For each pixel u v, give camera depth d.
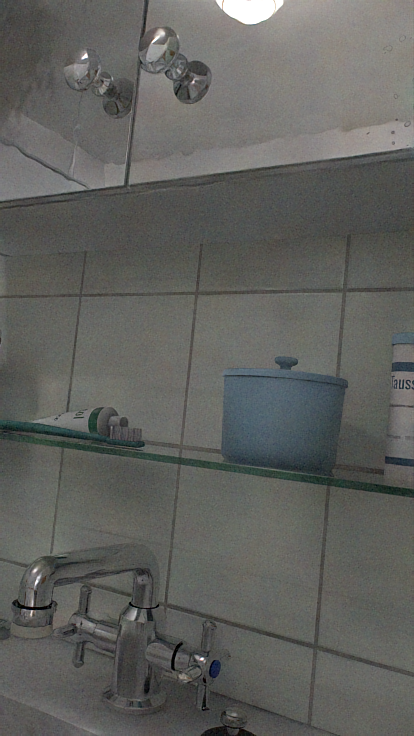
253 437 0.447
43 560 0.433
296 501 0.552
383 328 0.532
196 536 0.597
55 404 0.705
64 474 0.686
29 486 0.710
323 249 0.567
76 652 0.564
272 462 0.442
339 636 0.520
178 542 0.606
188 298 0.633
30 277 0.747
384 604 0.505
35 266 0.745
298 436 0.442
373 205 0.481
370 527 0.518
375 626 0.507
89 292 0.699
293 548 0.548
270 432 0.442
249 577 0.566
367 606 0.512
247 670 0.556
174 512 0.612
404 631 0.496
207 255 0.628
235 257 0.611
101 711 0.509
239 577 0.570
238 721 0.463
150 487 0.629
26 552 0.700
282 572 0.551
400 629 0.497
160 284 0.652
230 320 0.606
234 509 0.581
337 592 0.525
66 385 0.700
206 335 0.617
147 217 0.565
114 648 0.535
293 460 0.441
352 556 0.522
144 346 0.653
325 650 0.524
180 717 0.512
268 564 0.558
